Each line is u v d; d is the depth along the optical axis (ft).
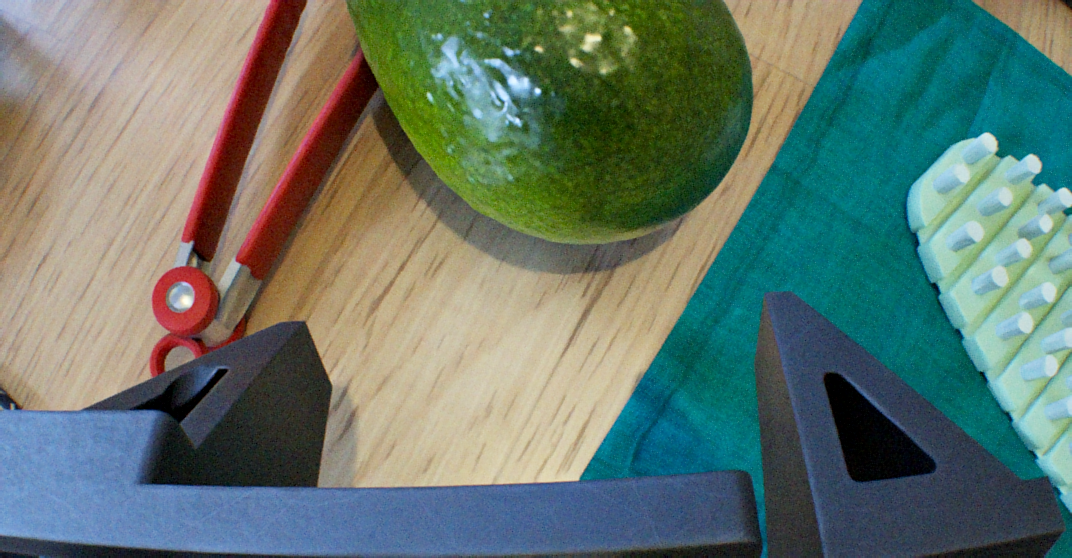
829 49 0.796
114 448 0.259
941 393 0.707
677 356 0.708
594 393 0.701
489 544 0.226
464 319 0.713
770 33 0.797
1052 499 0.295
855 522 0.304
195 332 0.614
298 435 0.393
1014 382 0.686
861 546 0.296
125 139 0.744
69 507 0.243
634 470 0.682
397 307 0.713
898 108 0.779
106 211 0.725
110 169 0.736
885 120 0.775
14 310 0.697
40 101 0.753
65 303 0.701
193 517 0.238
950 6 0.817
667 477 0.236
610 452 0.685
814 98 0.777
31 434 0.265
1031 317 0.702
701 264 0.733
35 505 0.244
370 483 0.674
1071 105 0.795
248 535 0.233
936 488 0.308
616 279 0.726
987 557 0.295
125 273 0.711
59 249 0.714
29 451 0.260
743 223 0.740
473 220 0.735
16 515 0.241
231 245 0.721
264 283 0.714
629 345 0.712
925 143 0.771
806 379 0.359
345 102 0.683
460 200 0.739
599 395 0.700
